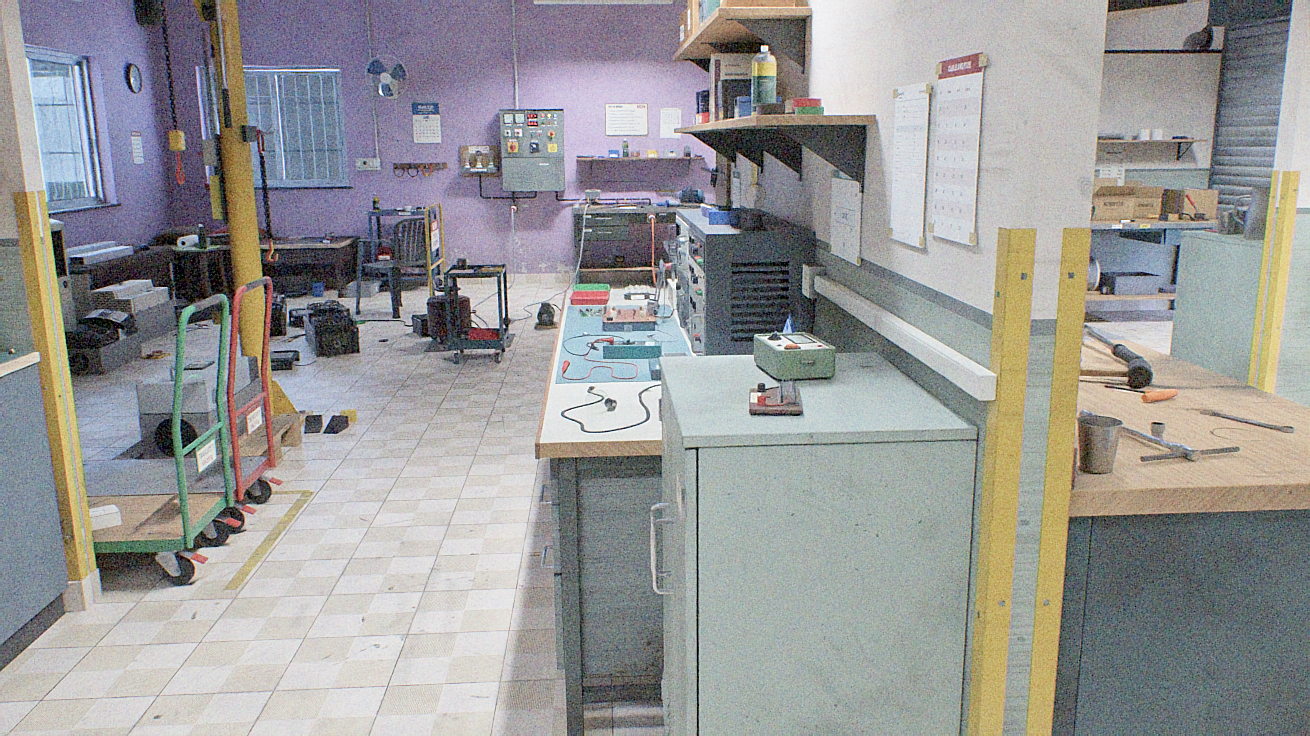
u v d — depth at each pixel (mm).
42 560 3123
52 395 3157
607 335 3526
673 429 1868
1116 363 2572
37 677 2897
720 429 1651
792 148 3014
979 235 1634
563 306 4178
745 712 1733
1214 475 1718
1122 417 2078
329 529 3988
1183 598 1732
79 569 3281
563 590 2402
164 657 3004
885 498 1667
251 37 10149
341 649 3042
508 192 10634
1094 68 1472
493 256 10764
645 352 3149
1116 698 1765
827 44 2660
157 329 8009
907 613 1713
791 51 2939
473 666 2937
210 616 3262
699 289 2965
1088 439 1723
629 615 2480
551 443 2293
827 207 2703
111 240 9119
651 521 2006
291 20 10139
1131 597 1725
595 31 10350
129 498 3802
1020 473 1598
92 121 9042
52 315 3156
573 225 10750
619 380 2871
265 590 3449
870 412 1745
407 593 3416
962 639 1730
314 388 6285
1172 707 1776
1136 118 8486
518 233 10730
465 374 6627
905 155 1999
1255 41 7983
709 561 1670
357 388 6275
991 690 1673
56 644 3088
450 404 5873
